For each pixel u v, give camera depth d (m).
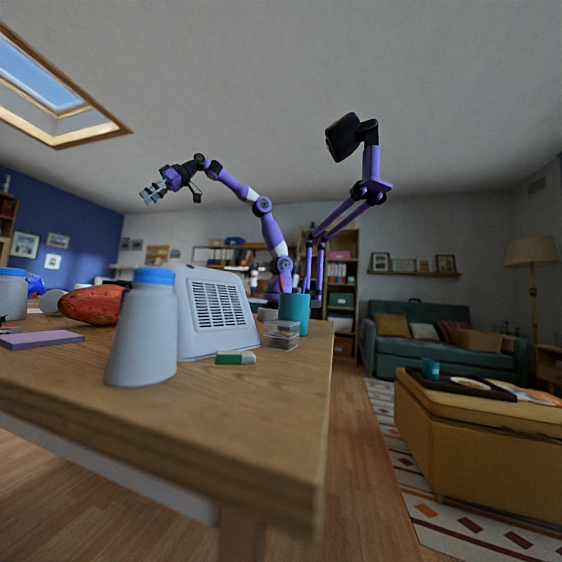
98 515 0.723
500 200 2.765
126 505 0.763
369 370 2.224
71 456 0.210
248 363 0.258
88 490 0.808
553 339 2.129
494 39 1.267
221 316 0.343
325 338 0.475
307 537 0.095
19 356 0.228
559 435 0.771
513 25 1.200
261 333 0.479
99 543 0.645
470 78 1.488
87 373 0.197
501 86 1.526
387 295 3.027
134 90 1.766
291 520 0.098
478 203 2.834
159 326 0.193
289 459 0.110
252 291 2.548
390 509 0.820
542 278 2.271
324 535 0.712
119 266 4.462
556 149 2.059
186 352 0.256
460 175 2.560
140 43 1.423
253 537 0.144
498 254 2.702
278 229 0.736
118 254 4.769
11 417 0.244
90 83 1.732
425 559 0.665
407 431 1.102
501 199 2.763
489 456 0.811
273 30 1.301
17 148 2.669
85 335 0.341
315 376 0.233
